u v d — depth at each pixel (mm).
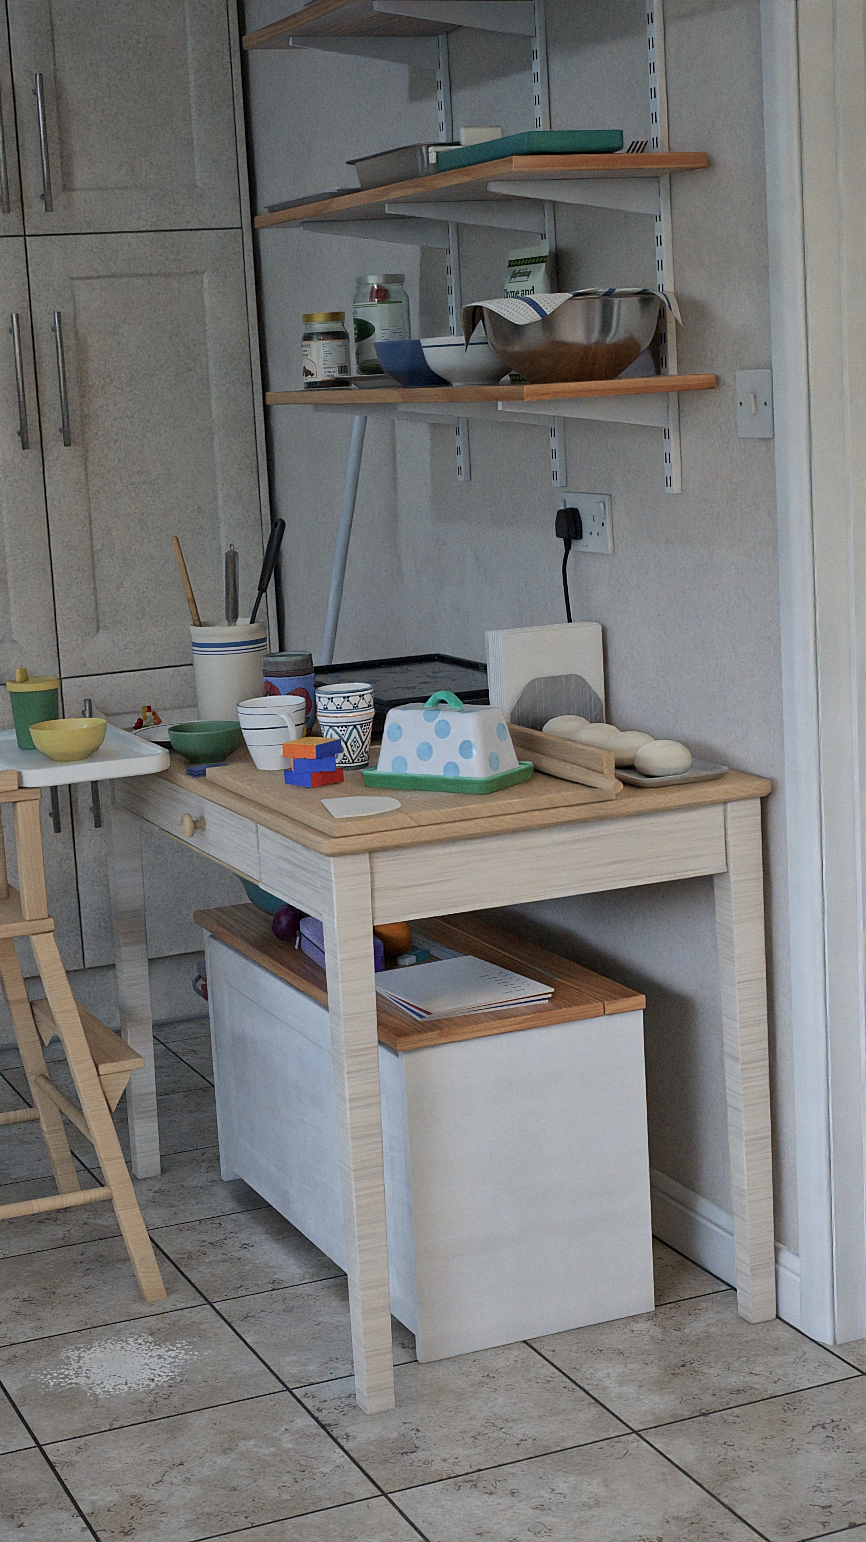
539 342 3044
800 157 2860
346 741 3201
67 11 4448
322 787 3101
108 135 4510
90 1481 2848
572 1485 2769
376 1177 2945
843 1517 2655
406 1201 3117
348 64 4139
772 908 3137
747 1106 3143
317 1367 3137
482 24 3402
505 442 3729
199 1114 4238
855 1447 2822
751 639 3106
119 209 4531
